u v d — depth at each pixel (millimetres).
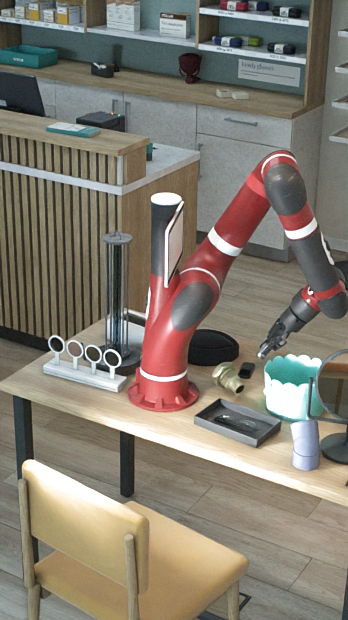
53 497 2506
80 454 4080
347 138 5427
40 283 4655
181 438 2804
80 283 4528
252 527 3690
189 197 4759
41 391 3010
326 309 2911
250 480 3959
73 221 4446
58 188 4390
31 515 2589
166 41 5979
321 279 2837
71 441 4164
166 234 2666
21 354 4837
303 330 5185
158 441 2825
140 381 2975
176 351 2879
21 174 4462
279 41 5896
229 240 2936
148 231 4504
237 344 3273
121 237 3008
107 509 2395
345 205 6093
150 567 2739
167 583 2683
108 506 2397
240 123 5690
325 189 6118
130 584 2403
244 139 5764
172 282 2828
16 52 6345
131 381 3085
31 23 6392
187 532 2882
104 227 4346
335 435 2821
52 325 4704
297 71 5909
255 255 6087
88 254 4444
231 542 3607
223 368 3038
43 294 4660
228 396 3024
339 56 5772
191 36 6085
